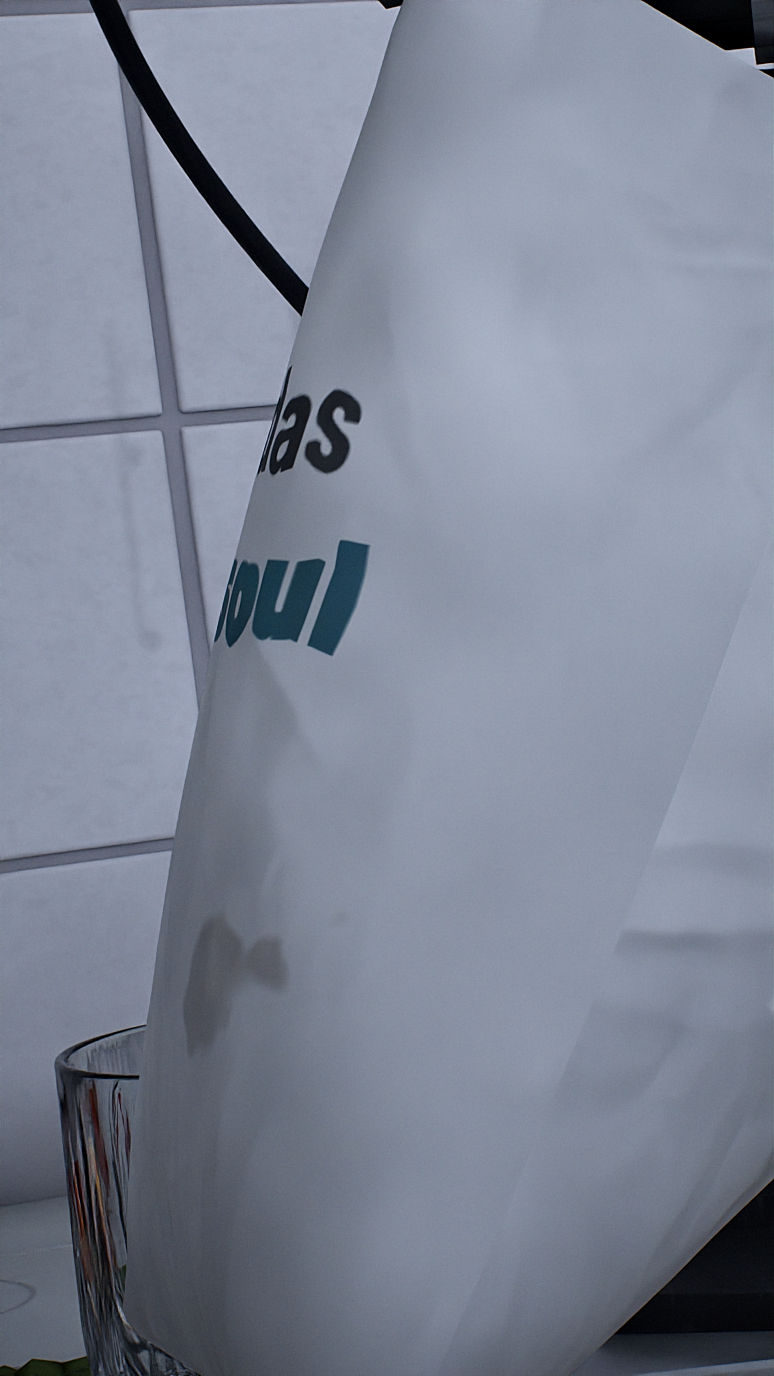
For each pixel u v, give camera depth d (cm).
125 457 109.1
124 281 109.3
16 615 107.6
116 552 108.8
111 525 108.8
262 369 110.9
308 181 111.7
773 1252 80.6
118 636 108.8
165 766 109.2
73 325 108.6
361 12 112.7
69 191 108.7
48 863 107.8
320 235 111.8
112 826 108.4
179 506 109.8
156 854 109.0
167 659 109.3
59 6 109.0
